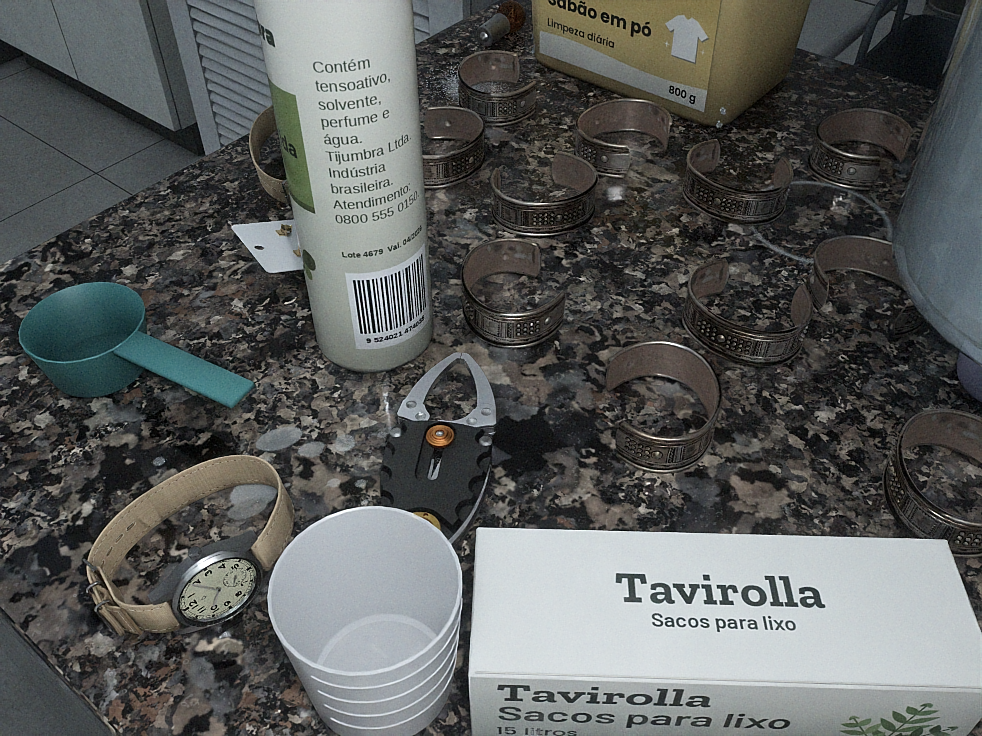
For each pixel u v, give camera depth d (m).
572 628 0.294
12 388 0.447
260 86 1.849
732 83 0.583
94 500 0.399
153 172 2.205
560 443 0.420
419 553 0.327
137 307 0.453
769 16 0.569
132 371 0.443
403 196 0.389
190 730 0.328
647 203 0.551
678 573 0.307
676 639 0.291
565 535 0.318
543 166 0.580
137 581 0.371
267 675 0.342
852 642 0.289
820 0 1.483
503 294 0.494
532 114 0.625
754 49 0.577
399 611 0.356
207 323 0.479
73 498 0.400
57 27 2.246
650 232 0.531
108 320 0.468
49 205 2.113
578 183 0.555
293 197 0.393
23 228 2.051
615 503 0.396
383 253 0.400
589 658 0.286
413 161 0.385
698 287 0.481
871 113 0.582
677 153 0.589
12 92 2.483
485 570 0.309
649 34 0.592
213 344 0.468
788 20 0.598
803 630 0.292
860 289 0.494
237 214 0.547
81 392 0.437
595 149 0.563
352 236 0.391
